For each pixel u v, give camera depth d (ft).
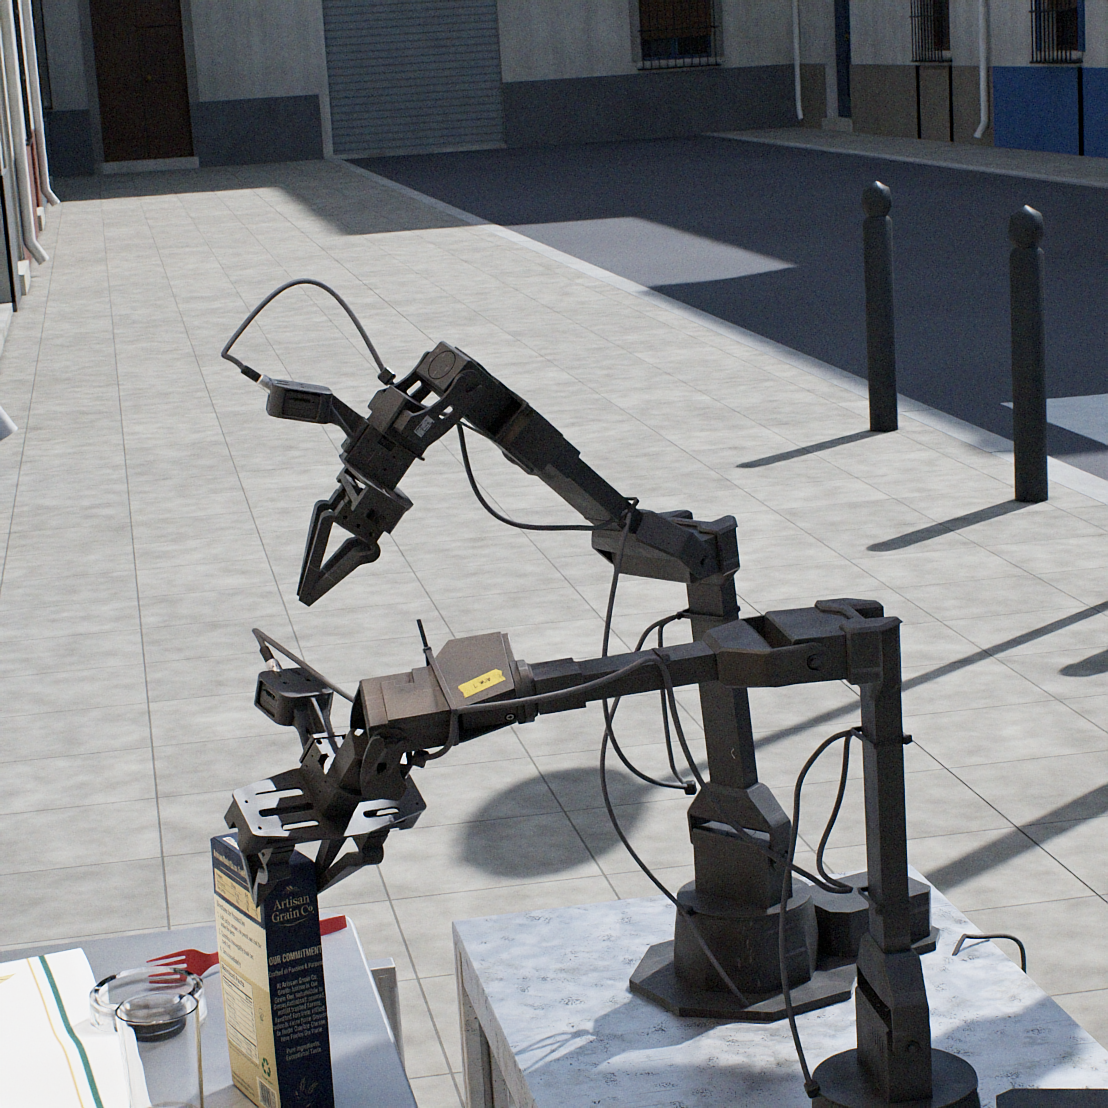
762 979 7.301
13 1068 6.621
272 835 5.811
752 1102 6.656
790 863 6.014
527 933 7.996
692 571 6.894
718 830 7.469
